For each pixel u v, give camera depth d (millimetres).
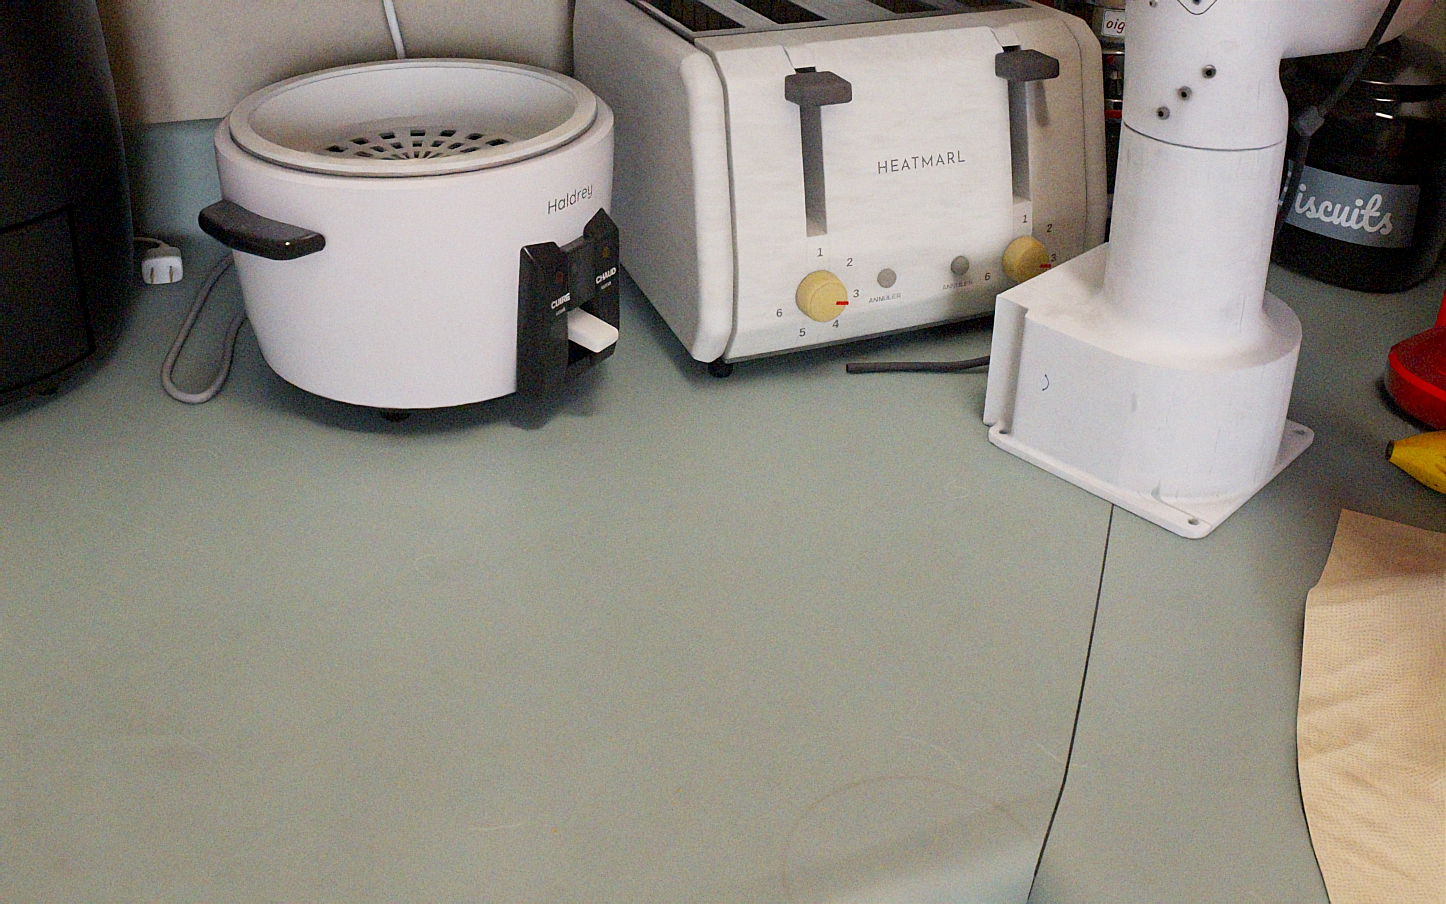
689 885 367
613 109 809
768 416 664
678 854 380
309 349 645
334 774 420
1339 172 746
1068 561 520
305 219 618
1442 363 607
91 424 662
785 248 676
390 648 490
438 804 406
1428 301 723
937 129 697
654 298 752
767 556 544
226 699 457
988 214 705
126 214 731
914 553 538
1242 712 414
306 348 645
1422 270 741
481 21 961
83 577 530
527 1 966
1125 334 569
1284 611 466
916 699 446
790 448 631
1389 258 731
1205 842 357
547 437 652
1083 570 513
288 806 403
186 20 908
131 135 898
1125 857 357
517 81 778
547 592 525
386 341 628
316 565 545
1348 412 611
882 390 683
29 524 568
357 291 621
